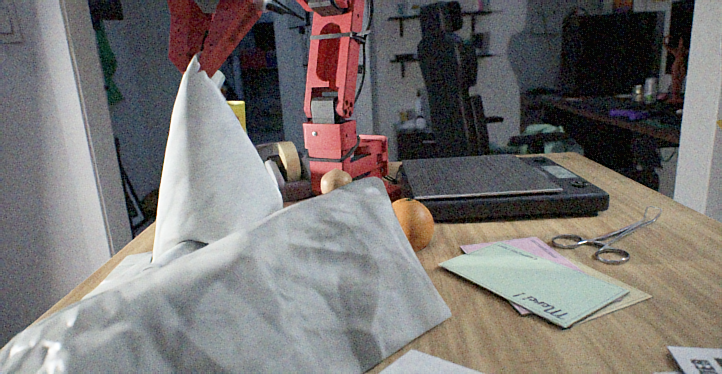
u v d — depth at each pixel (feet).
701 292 1.172
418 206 1.440
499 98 12.382
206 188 1.170
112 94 10.765
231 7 1.178
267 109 24.760
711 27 4.481
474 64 6.637
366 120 12.037
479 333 1.062
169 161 1.193
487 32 11.980
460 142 7.213
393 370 0.945
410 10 11.858
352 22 1.713
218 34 1.167
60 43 4.359
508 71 12.213
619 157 10.811
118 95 11.026
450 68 6.849
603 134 10.683
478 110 6.941
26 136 4.618
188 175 1.172
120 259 1.583
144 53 12.137
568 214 1.743
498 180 1.843
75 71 4.459
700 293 1.168
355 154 1.934
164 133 12.640
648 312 1.102
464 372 0.927
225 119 1.185
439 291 1.253
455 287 1.269
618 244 1.469
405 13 11.875
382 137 2.006
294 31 11.789
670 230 1.548
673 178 9.321
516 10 11.848
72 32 4.418
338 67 1.719
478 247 1.486
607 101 7.990
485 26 11.944
